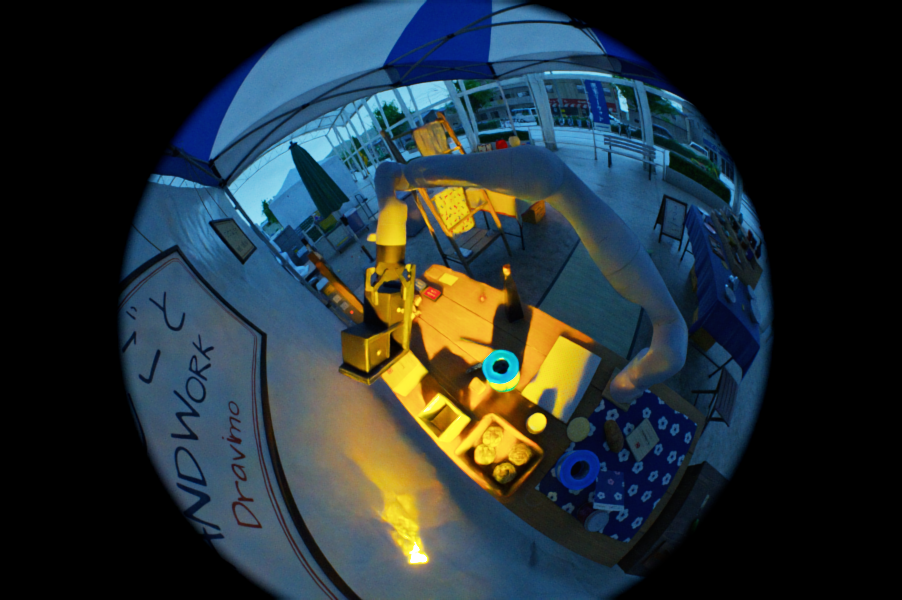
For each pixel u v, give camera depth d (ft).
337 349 3.311
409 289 2.009
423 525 0.984
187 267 0.453
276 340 1.522
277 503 0.297
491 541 1.168
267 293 2.201
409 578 0.420
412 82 2.970
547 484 1.295
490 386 2.097
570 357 1.898
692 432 0.716
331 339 3.440
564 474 1.099
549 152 0.660
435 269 3.589
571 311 4.729
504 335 2.392
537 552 1.102
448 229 5.032
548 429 1.617
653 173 7.292
